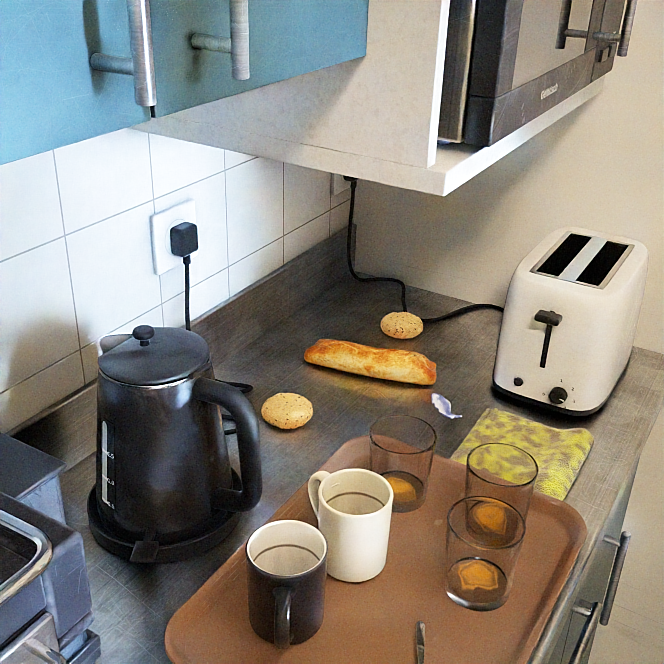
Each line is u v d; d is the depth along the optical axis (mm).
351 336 1381
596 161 1311
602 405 1203
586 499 1031
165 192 1080
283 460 1081
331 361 1272
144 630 833
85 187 957
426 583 895
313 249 1453
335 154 848
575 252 1305
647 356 1350
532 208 1397
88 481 1034
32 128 473
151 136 1029
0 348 913
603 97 1267
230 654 806
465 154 846
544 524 983
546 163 1353
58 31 471
